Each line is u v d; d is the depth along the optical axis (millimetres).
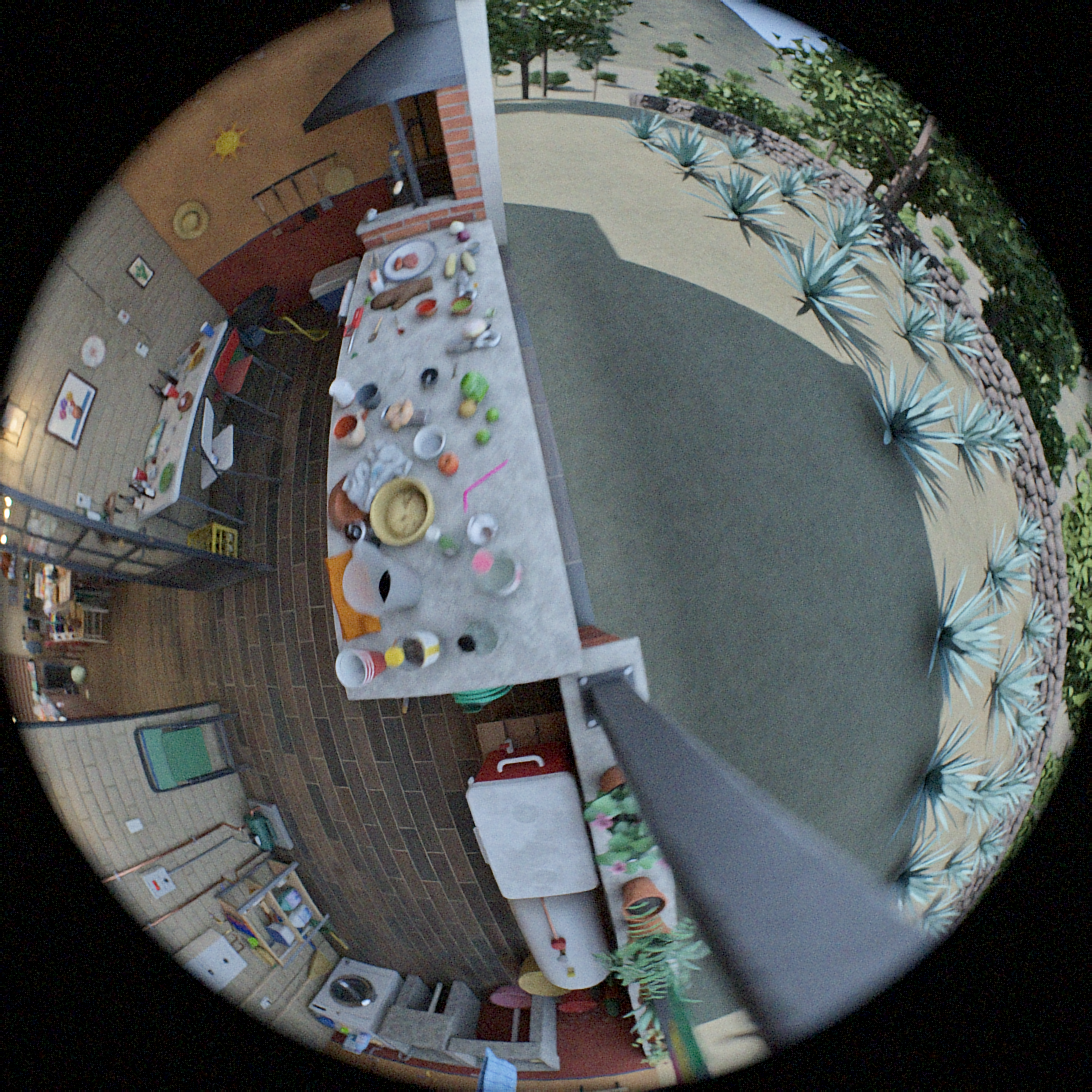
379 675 863
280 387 2132
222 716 1438
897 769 1425
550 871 814
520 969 1139
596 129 3659
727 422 2031
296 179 1107
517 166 2987
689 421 2026
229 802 1230
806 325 2302
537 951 833
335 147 1006
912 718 1524
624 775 475
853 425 2068
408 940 1188
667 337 2180
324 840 1406
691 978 1010
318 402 2079
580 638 1239
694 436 2003
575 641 889
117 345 735
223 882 688
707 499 1916
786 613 1767
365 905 1268
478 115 1122
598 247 2434
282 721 1602
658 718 535
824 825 1390
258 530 1875
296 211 1382
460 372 1066
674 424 2019
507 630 895
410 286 1135
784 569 1825
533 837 851
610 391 2066
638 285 2310
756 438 2010
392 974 967
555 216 2576
